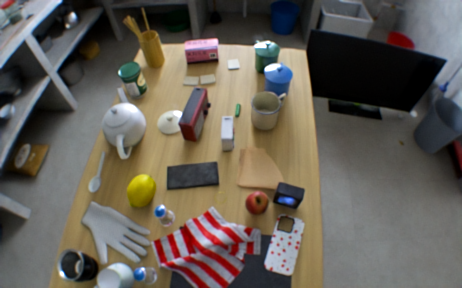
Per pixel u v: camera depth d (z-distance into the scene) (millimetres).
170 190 687
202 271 563
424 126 1502
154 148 762
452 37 1480
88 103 1859
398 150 1592
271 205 662
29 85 1422
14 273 1106
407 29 2131
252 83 911
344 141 1639
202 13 2256
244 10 2431
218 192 682
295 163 731
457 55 1445
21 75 1470
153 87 909
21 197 1395
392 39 2061
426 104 1838
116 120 667
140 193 613
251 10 2525
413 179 1466
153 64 949
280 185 601
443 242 1215
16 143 1649
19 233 1254
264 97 789
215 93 885
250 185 688
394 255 1208
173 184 687
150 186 633
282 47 2196
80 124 1742
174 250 591
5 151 1143
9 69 1413
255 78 926
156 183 698
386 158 1560
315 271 562
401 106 1689
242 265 569
